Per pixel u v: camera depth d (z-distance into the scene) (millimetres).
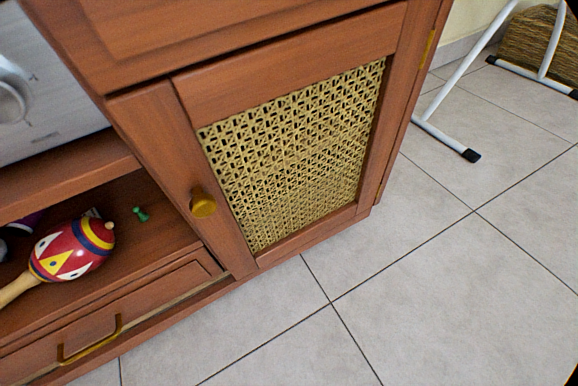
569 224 574
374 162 419
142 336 460
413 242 591
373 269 563
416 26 258
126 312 403
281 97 255
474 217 612
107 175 233
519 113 823
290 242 478
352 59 248
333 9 203
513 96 880
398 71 292
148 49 159
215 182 276
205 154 258
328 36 218
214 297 492
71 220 328
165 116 199
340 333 493
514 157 712
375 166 431
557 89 866
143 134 200
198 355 496
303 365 468
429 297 515
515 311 482
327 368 461
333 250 601
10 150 220
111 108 176
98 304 359
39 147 229
